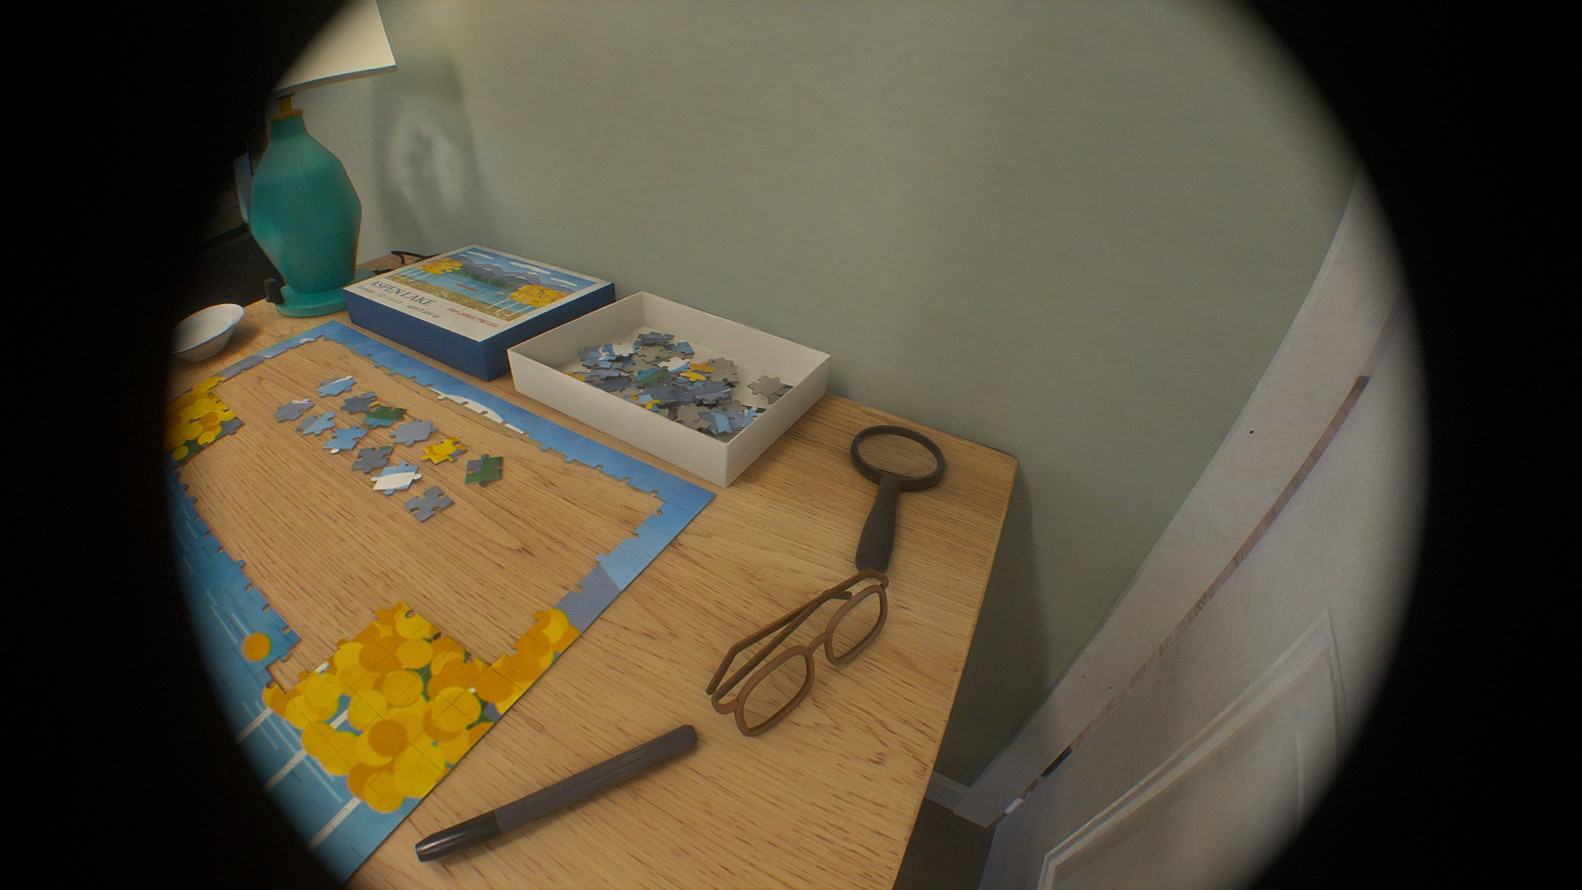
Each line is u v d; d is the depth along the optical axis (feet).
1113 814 1.693
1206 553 1.596
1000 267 1.517
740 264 1.889
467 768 0.836
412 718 0.879
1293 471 1.361
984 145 1.377
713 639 1.098
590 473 1.454
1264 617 1.325
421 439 1.475
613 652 1.049
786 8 1.403
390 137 2.363
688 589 1.189
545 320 1.881
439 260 2.187
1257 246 1.200
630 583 1.182
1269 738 1.084
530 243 2.293
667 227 1.945
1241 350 1.330
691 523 1.348
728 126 1.654
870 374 1.879
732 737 0.944
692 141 1.732
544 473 1.434
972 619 1.204
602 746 0.902
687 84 1.638
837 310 1.813
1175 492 1.601
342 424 1.496
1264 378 1.314
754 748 0.932
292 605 1.013
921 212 1.538
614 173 1.926
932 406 1.835
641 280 2.122
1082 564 1.878
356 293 1.876
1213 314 1.323
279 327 1.915
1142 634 1.848
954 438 1.774
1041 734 2.345
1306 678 1.078
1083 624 2.004
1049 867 1.985
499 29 1.813
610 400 1.511
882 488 1.466
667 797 0.850
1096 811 1.807
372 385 1.668
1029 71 1.243
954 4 1.235
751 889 0.756
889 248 1.632
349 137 2.506
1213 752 1.333
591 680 0.997
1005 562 2.024
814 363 1.873
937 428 1.869
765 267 1.852
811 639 1.123
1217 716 1.348
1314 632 1.094
